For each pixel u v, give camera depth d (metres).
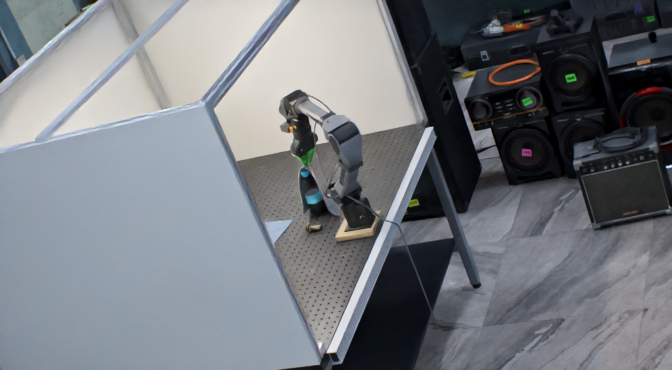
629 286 4.177
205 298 3.067
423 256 4.428
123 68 4.319
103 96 4.169
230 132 4.519
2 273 3.228
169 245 3.005
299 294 3.454
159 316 3.148
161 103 4.502
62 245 3.109
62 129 3.913
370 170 4.051
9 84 3.652
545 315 4.205
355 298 3.322
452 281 4.640
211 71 4.396
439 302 4.537
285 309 3.011
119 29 4.340
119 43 4.324
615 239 4.483
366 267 3.459
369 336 4.069
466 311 4.413
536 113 4.898
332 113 3.441
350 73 4.235
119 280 3.119
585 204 4.542
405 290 4.256
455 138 5.106
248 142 4.520
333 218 3.822
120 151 2.887
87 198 2.998
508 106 4.911
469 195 5.156
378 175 3.991
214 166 2.832
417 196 5.136
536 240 4.686
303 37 4.210
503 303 4.371
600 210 4.549
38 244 3.132
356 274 3.437
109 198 2.978
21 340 3.350
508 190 5.145
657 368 3.726
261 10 4.200
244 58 2.981
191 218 2.937
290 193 4.122
